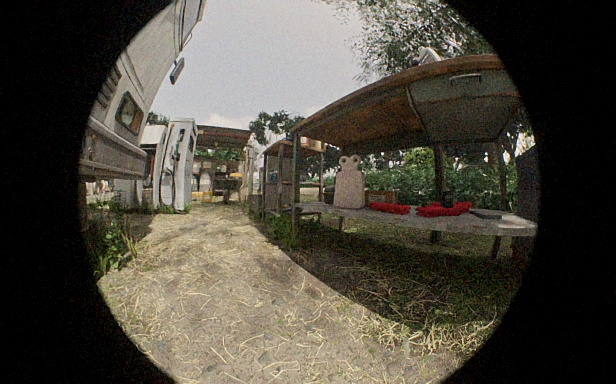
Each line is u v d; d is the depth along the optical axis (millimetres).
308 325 274
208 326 189
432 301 252
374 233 1172
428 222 337
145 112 381
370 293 401
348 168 752
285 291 436
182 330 128
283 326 264
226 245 793
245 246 829
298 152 1019
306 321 291
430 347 90
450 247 590
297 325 273
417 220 374
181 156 1492
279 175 1293
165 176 1340
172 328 112
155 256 384
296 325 272
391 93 424
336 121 821
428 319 187
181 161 1499
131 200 872
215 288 367
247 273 525
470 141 419
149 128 1053
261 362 131
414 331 170
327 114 739
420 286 358
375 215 513
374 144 1042
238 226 1278
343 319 292
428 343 106
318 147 1572
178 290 269
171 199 1412
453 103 248
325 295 418
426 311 223
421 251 663
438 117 371
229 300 328
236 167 6811
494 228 134
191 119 1509
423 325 175
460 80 169
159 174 1343
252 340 194
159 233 661
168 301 194
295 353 173
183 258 489
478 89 122
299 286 475
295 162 1007
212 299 305
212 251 662
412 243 821
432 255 573
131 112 240
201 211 1838
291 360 151
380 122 754
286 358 155
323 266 638
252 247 826
